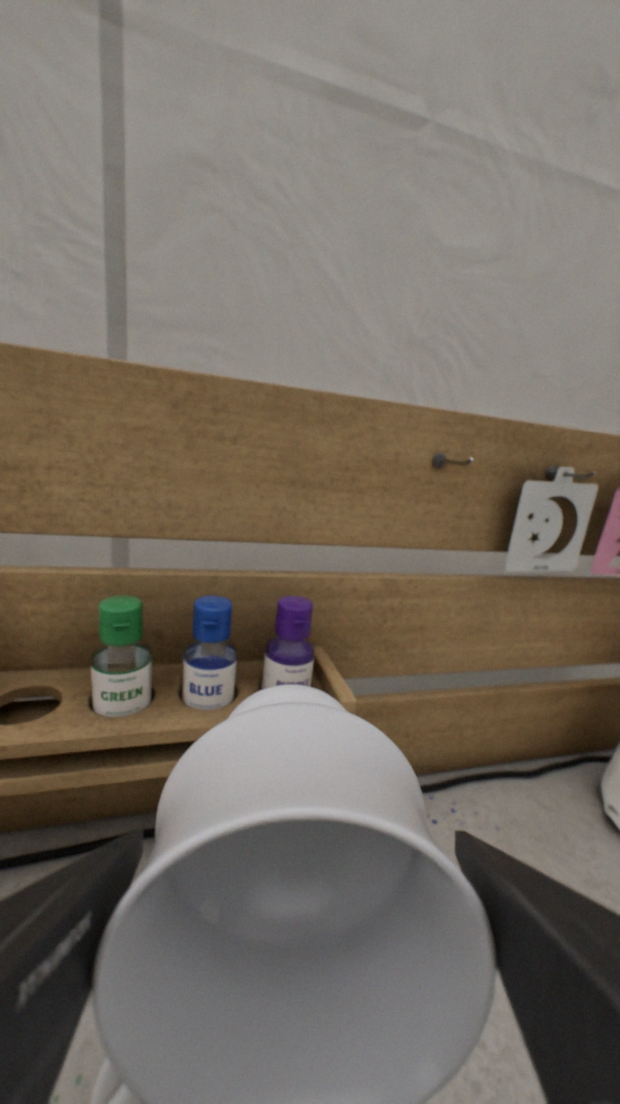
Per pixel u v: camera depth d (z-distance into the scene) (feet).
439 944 0.323
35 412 0.833
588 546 1.331
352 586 1.147
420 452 1.079
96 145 1.259
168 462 0.926
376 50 1.368
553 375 1.897
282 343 1.558
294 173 1.409
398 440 1.053
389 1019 0.328
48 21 1.159
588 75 1.558
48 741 0.780
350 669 1.231
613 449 1.240
